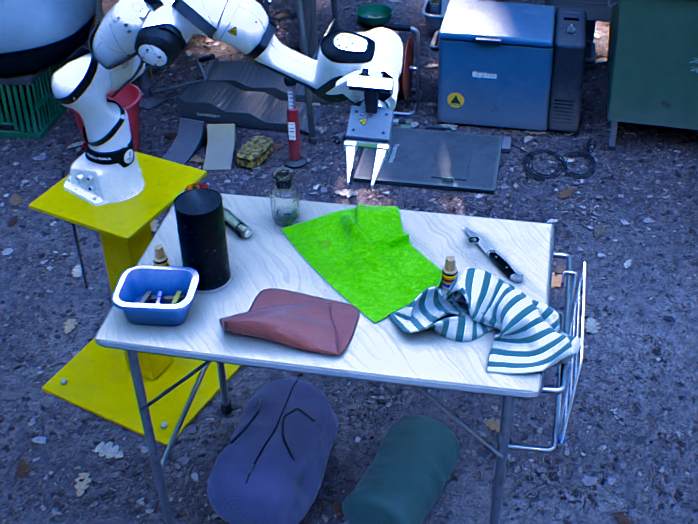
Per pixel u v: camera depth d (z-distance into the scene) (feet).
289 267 7.432
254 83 14.308
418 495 8.104
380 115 6.883
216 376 9.835
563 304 10.654
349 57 6.943
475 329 6.782
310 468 8.327
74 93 7.791
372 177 6.724
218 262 7.104
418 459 8.328
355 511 8.112
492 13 13.383
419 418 8.656
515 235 7.699
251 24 6.969
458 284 6.698
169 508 8.000
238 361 6.664
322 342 6.668
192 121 13.301
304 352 6.701
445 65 13.159
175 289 7.125
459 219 7.878
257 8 7.009
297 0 12.206
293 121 12.566
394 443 8.464
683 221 11.830
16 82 13.180
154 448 7.569
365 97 6.754
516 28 12.991
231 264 7.473
